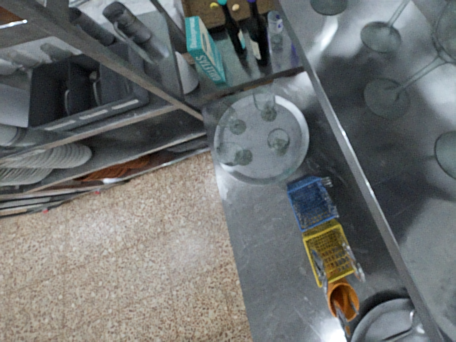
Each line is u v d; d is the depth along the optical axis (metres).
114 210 1.311
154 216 1.300
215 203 1.329
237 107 0.631
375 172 0.190
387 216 0.176
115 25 0.547
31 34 0.259
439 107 0.214
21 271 1.190
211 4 0.785
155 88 0.460
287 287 0.476
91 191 1.232
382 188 0.185
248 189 0.555
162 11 0.697
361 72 0.230
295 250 0.503
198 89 0.991
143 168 1.217
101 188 1.233
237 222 0.525
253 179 0.554
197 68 0.698
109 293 1.154
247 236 0.514
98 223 1.283
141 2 0.824
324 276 0.330
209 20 0.774
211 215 1.303
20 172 0.733
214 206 1.323
